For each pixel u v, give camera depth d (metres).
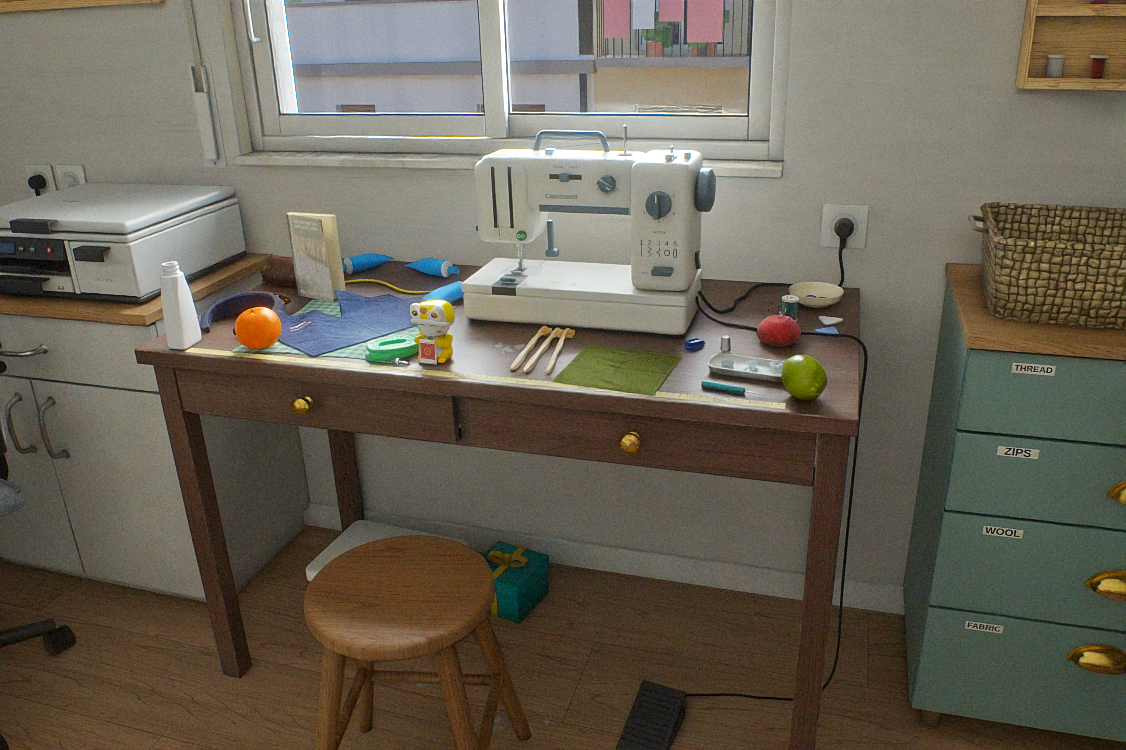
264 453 2.168
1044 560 1.450
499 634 1.978
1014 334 1.339
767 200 1.746
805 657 1.436
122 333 1.788
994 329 1.360
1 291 1.889
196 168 2.098
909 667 1.707
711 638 1.943
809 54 1.624
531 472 2.147
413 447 2.221
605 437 1.391
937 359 1.735
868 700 1.756
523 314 1.593
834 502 1.318
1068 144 1.555
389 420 1.499
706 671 1.849
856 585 1.995
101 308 1.786
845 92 1.631
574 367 1.427
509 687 1.616
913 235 1.691
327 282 1.752
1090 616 1.463
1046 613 1.483
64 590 2.164
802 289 1.709
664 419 1.350
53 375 1.891
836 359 1.427
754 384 1.348
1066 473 1.386
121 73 2.059
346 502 2.268
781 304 1.678
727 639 1.939
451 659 1.328
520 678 1.848
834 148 1.674
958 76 1.566
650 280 1.516
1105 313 1.340
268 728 1.736
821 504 1.325
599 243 1.880
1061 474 1.388
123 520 1.998
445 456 2.203
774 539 2.025
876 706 1.740
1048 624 1.490
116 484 1.960
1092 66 1.473
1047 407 1.356
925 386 1.793
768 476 1.335
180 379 1.600
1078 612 1.466
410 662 1.902
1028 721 1.571
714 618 2.005
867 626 1.960
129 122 2.104
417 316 1.436
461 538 2.271
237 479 2.074
